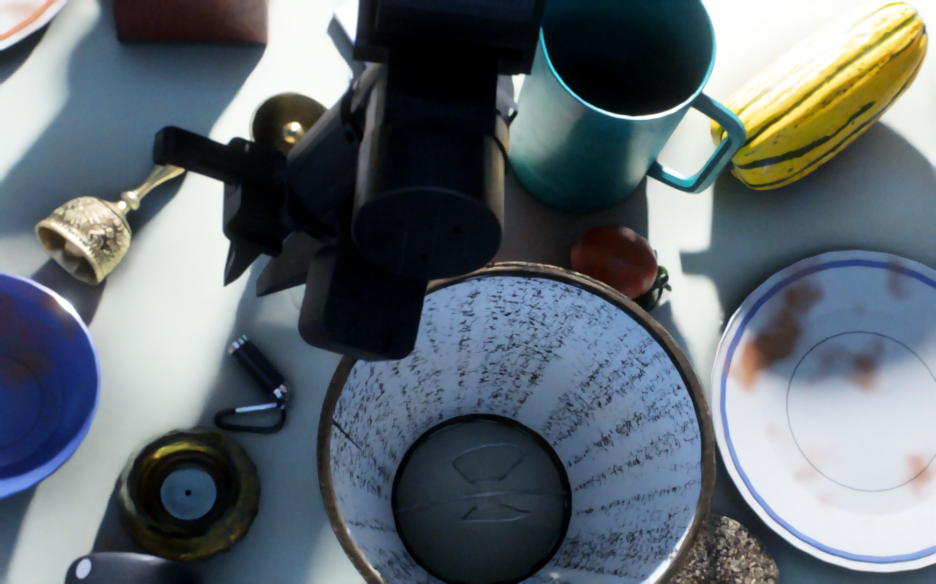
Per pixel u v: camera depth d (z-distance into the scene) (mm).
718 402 1090
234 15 1066
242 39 1093
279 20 1115
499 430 1073
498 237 614
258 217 693
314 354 1060
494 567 1048
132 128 1073
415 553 1040
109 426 1020
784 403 1112
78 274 1035
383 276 659
